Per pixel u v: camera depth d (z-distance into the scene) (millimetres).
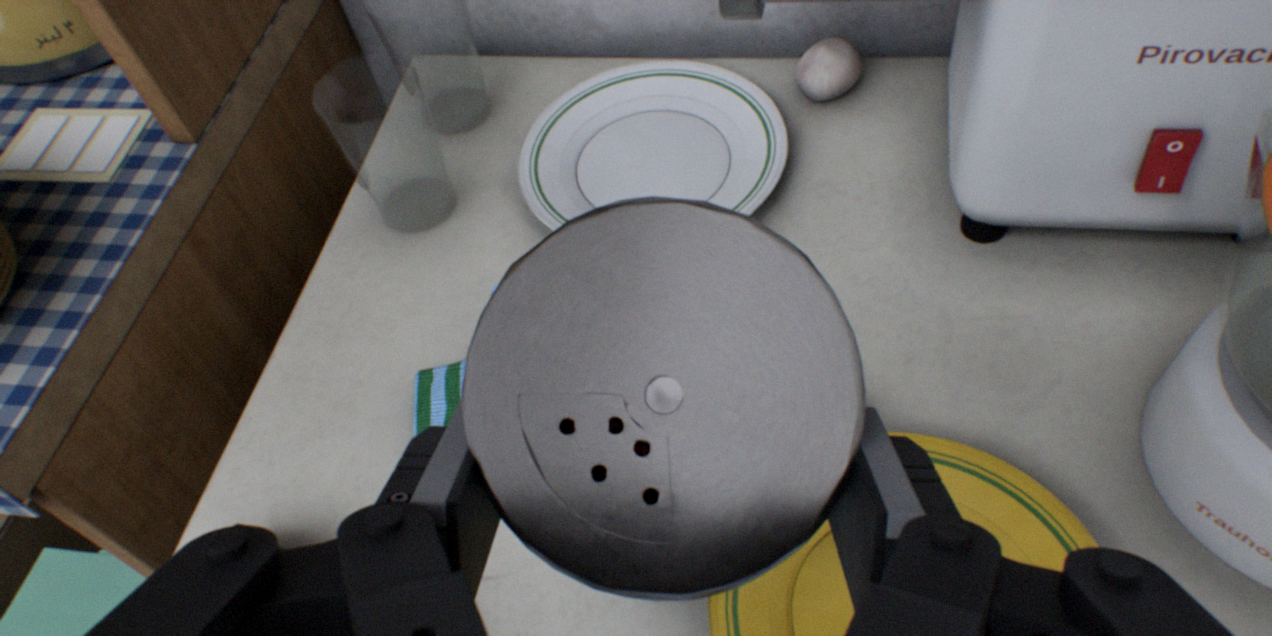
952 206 617
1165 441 461
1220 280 557
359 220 680
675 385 143
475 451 145
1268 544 422
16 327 547
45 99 674
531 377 145
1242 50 451
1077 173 526
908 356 553
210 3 631
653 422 145
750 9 526
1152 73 469
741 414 145
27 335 542
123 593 991
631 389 145
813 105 691
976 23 513
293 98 729
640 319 146
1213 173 512
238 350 681
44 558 1028
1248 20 440
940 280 583
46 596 1001
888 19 713
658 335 146
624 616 482
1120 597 113
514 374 145
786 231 622
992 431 518
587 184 666
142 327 587
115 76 681
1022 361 542
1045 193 542
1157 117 489
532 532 144
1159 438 467
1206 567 462
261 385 601
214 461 663
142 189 605
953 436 519
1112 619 109
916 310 572
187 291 625
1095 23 452
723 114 684
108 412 565
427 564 118
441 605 102
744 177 641
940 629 99
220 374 663
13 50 661
